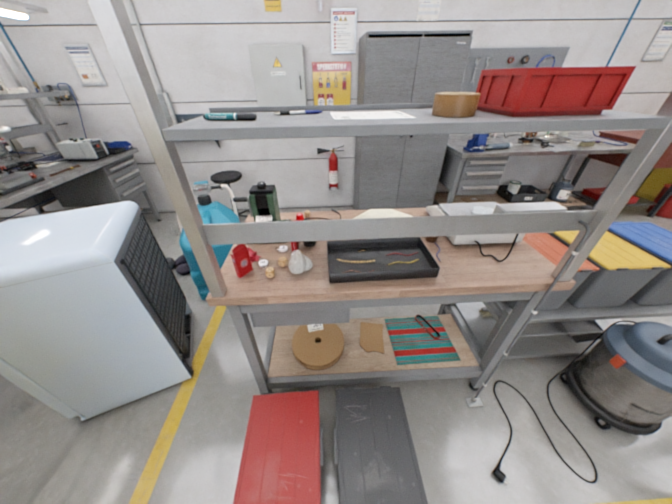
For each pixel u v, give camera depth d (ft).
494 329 4.353
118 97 8.370
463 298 3.088
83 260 2.996
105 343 3.657
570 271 2.744
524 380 4.688
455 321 5.130
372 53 6.764
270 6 7.265
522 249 3.363
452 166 8.638
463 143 8.579
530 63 8.330
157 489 3.516
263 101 8.169
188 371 4.887
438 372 4.191
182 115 8.753
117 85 8.179
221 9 7.257
